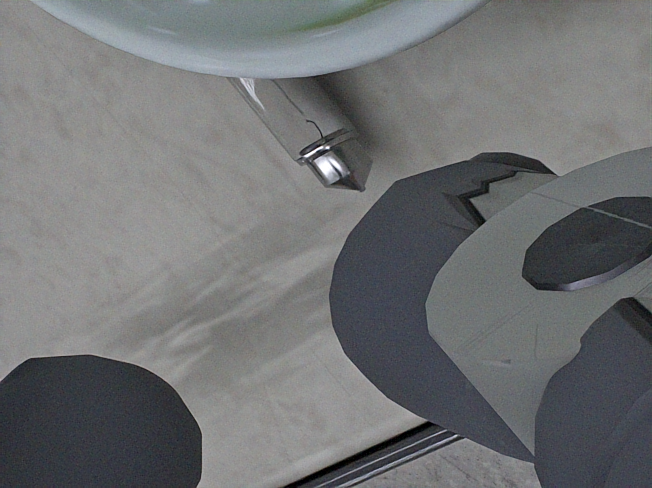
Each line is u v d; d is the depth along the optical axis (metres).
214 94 0.224
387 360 0.135
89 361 0.154
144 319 0.251
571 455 0.105
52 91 0.241
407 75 0.206
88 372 0.151
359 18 0.179
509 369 0.112
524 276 0.119
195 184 0.233
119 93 0.234
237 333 0.240
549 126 0.197
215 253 0.237
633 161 0.126
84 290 0.255
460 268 0.125
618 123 0.192
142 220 0.242
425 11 0.171
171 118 0.230
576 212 0.122
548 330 0.112
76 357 0.155
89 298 0.255
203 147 0.229
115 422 0.148
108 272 0.251
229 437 0.251
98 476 0.146
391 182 0.214
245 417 0.247
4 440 0.146
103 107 0.237
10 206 0.257
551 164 0.199
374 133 0.212
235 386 0.246
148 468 0.148
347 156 0.207
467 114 0.203
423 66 0.204
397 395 0.139
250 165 0.226
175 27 0.193
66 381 0.150
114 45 0.198
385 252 0.136
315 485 0.247
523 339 0.113
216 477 0.257
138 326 0.252
